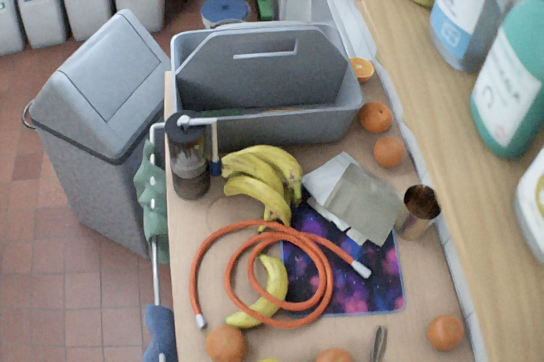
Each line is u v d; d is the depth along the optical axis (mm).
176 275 831
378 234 896
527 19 400
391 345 780
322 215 919
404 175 988
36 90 2274
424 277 858
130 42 1330
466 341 786
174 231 880
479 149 502
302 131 970
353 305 818
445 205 466
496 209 458
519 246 435
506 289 407
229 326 744
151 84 1374
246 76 981
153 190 1000
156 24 2516
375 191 944
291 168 885
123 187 1408
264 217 887
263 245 859
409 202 901
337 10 1436
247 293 822
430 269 868
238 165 864
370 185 950
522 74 417
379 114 1018
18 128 2126
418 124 516
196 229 886
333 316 805
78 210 1759
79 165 1439
